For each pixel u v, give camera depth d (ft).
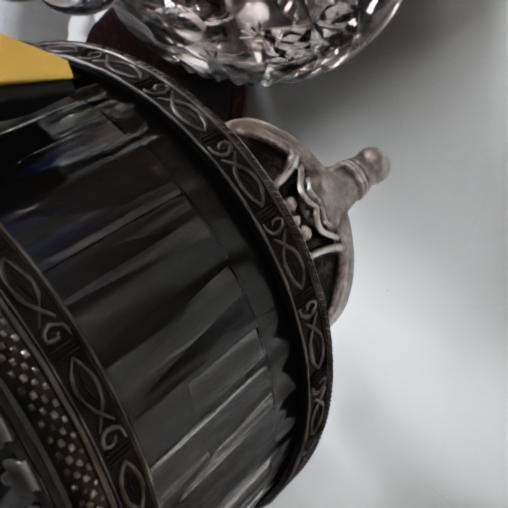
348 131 0.811
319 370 0.412
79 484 0.286
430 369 0.745
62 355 0.291
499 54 0.696
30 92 0.319
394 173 0.773
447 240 0.733
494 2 0.698
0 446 0.276
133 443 0.306
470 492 0.713
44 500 0.280
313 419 0.421
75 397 0.290
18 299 0.288
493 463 0.698
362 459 0.797
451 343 0.729
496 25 0.697
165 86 0.399
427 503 0.745
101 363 0.302
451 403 0.729
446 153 0.734
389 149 0.777
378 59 0.786
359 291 0.802
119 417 0.303
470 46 0.716
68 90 0.345
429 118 0.746
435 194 0.742
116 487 0.299
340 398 0.817
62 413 0.285
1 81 0.299
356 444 0.803
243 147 0.395
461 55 0.722
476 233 0.712
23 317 0.287
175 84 0.403
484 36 0.706
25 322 0.286
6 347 0.279
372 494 0.788
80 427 0.287
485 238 0.706
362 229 0.799
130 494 0.305
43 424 0.279
